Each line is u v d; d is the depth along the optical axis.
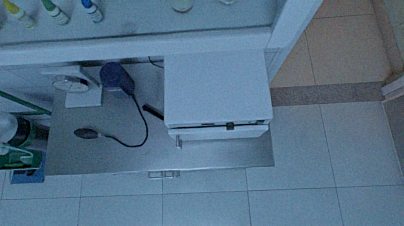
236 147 0.842
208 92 0.679
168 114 0.667
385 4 1.782
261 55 0.702
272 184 1.569
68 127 0.902
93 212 1.587
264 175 1.588
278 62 1.044
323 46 1.831
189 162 0.837
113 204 1.594
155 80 0.936
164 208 1.568
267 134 0.848
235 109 0.659
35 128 1.073
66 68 0.775
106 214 1.579
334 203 1.514
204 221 1.530
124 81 0.822
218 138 0.823
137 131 0.881
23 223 1.595
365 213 1.487
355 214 1.489
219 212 1.540
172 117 0.664
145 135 0.875
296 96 1.731
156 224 1.543
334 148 1.611
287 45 0.422
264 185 1.570
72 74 0.786
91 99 0.912
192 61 0.710
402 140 1.505
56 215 1.596
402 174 1.520
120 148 0.866
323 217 1.495
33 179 1.645
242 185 1.579
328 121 1.665
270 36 0.393
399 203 1.491
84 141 0.882
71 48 0.404
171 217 1.549
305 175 1.573
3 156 1.075
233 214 1.532
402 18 1.638
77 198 1.620
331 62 1.789
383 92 1.682
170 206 1.569
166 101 0.679
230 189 1.576
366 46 1.809
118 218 1.567
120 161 0.853
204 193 1.579
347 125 1.649
